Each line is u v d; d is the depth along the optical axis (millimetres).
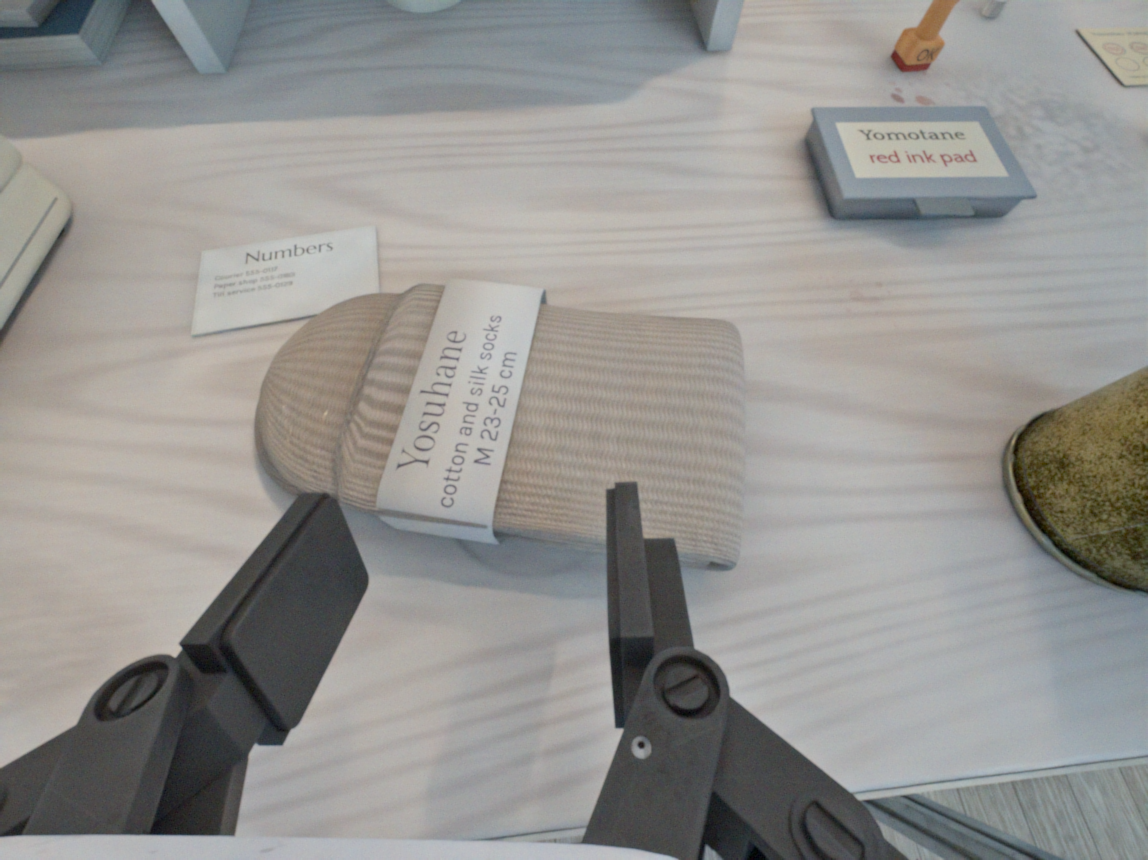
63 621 153
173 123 253
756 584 160
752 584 160
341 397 169
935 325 205
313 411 167
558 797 136
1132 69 280
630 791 59
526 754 140
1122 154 251
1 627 152
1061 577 162
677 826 55
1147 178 244
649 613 77
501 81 271
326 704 145
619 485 105
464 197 233
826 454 180
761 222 228
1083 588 161
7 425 181
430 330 165
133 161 241
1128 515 139
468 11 300
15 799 68
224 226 224
